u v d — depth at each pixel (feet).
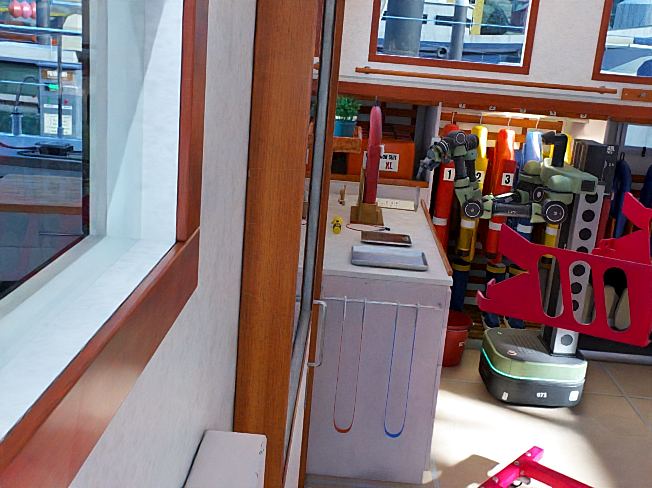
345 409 10.201
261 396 2.656
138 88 1.409
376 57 13.146
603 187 12.254
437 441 11.598
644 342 7.006
